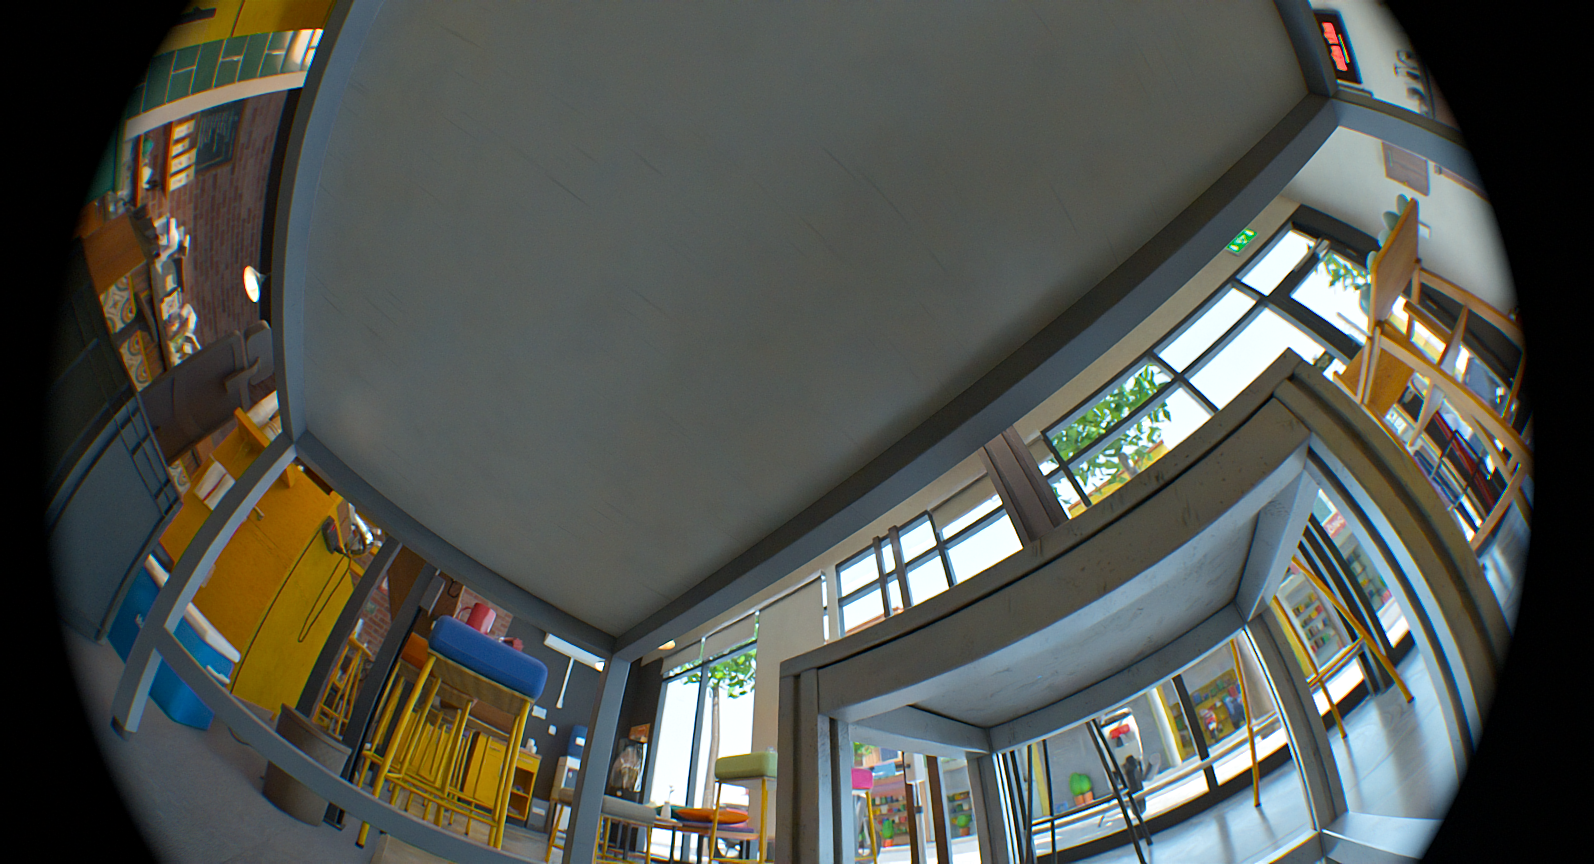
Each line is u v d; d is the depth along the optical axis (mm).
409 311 340
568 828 475
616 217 306
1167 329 2106
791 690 296
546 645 4412
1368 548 66
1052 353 334
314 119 146
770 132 266
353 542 1166
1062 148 250
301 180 184
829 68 231
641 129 260
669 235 318
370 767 1456
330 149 195
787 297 355
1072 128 236
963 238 313
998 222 301
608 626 738
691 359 393
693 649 4440
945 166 276
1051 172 265
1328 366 970
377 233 276
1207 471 156
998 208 293
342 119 179
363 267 296
